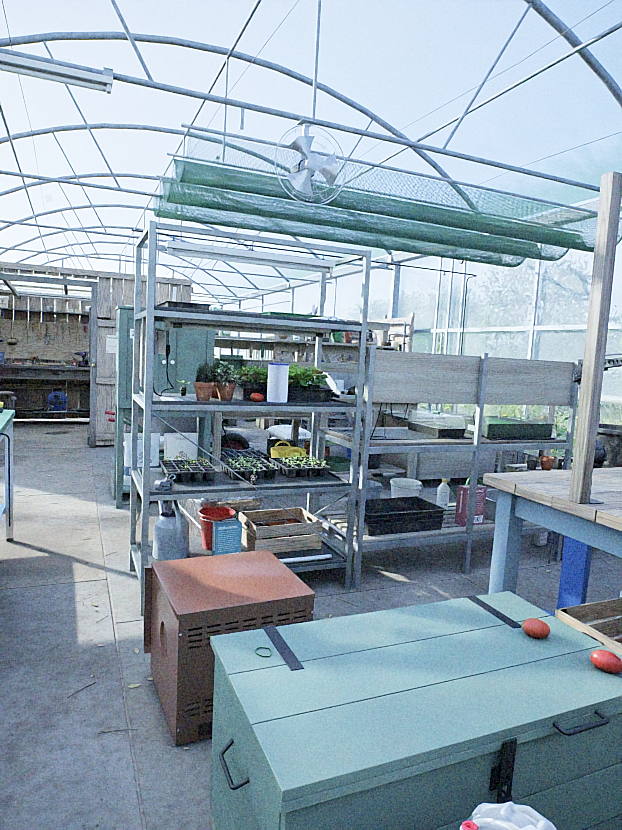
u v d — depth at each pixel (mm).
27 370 7904
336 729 1034
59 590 2788
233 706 1193
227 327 2853
